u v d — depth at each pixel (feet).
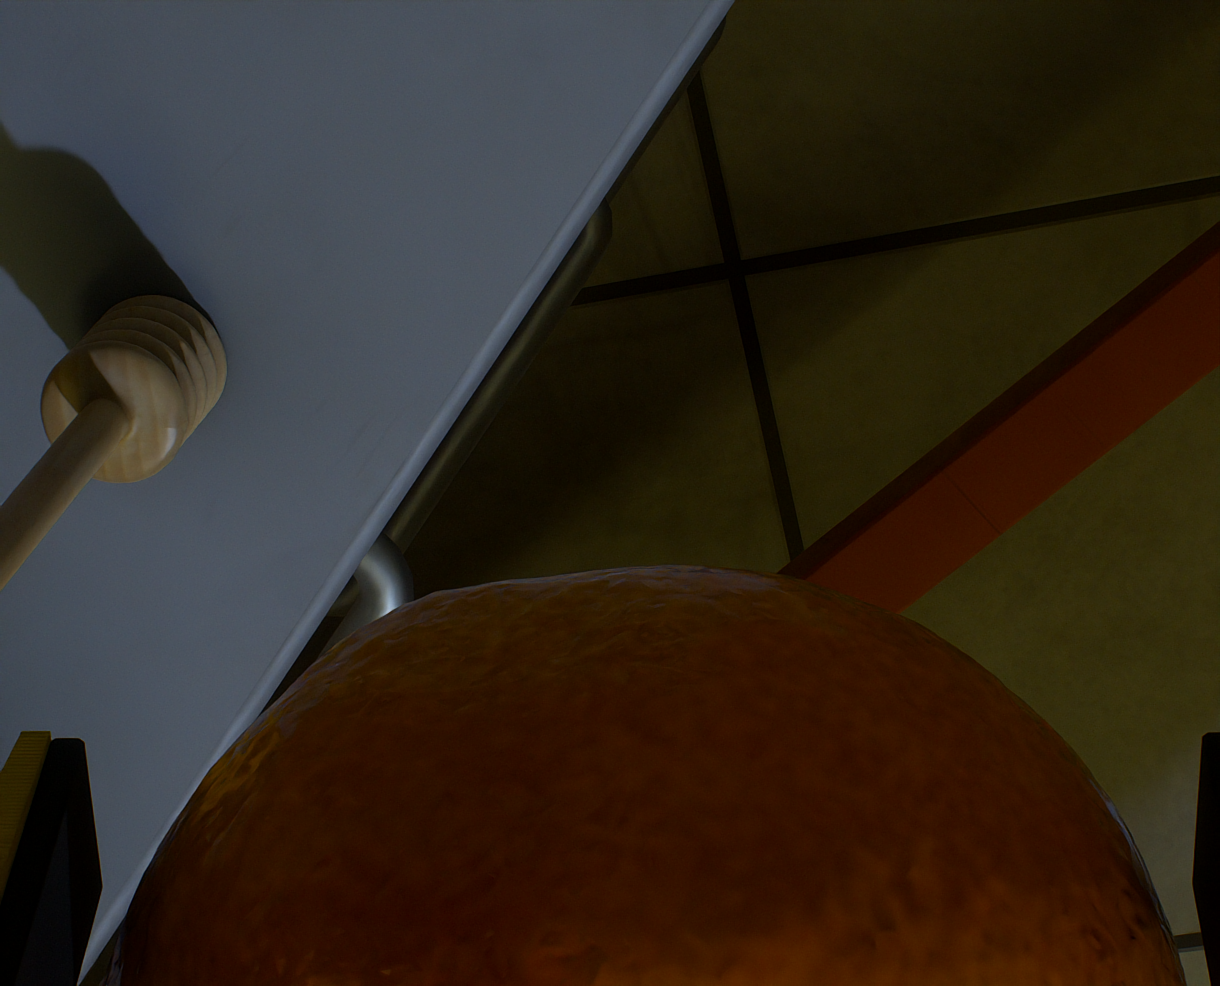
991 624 4.640
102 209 1.615
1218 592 4.580
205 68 1.585
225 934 0.615
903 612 4.652
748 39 4.421
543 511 4.676
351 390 1.628
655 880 0.589
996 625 4.639
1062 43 4.366
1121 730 4.664
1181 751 4.662
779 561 4.652
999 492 4.097
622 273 4.550
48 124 1.605
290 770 0.624
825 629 0.632
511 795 0.604
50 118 1.604
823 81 4.425
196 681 1.690
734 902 0.588
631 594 0.644
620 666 0.621
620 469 4.641
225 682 1.688
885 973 0.590
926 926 0.596
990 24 4.371
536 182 1.581
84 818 0.667
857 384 4.554
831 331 4.535
